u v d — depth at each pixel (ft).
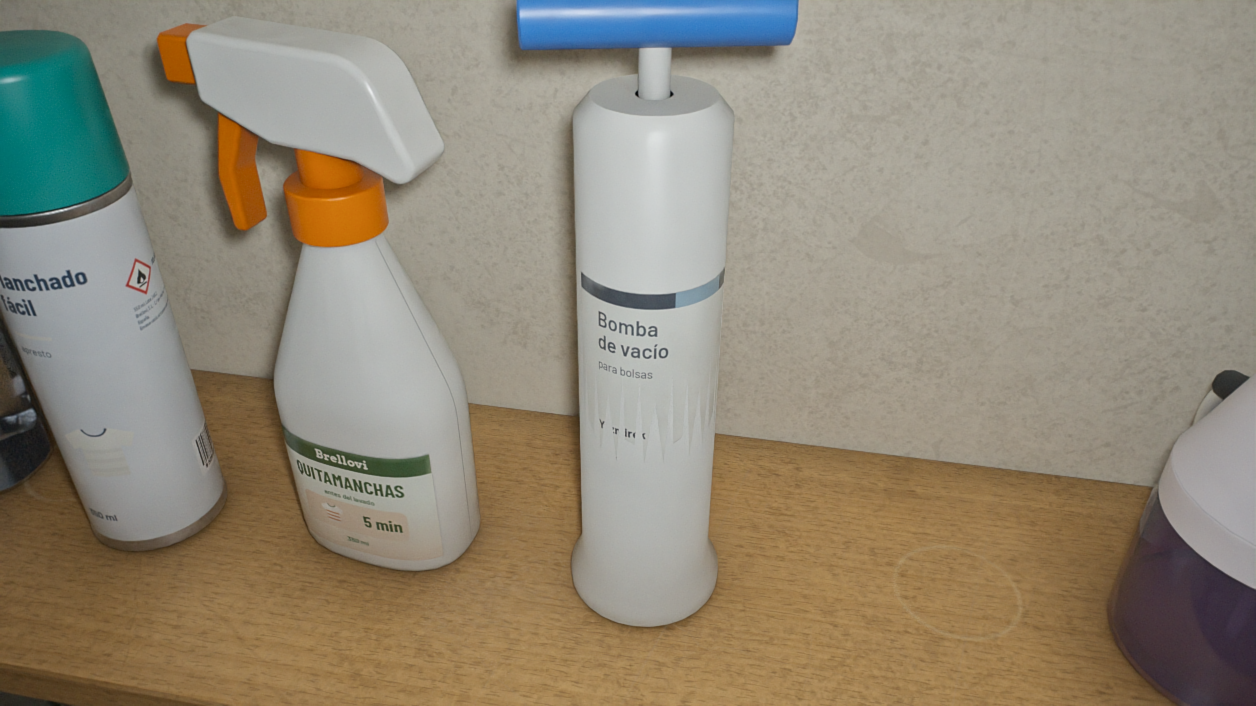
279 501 1.453
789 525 1.412
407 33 1.330
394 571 1.334
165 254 1.631
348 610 1.276
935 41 1.200
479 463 1.528
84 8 1.406
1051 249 1.320
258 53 0.993
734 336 1.498
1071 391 1.435
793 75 1.258
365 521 1.282
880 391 1.501
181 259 1.630
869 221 1.349
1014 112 1.229
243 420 1.621
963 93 1.228
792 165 1.326
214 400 1.668
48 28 1.436
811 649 1.224
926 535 1.395
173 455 1.311
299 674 1.190
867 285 1.405
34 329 1.151
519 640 1.235
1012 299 1.372
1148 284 1.320
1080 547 1.375
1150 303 1.335
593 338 1.052
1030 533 1.399
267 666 1.200
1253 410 1.024
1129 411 1.434
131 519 1.325
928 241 1.348
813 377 1.511
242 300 1.653
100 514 1.326
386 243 1.151
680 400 1.073
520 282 1.521
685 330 1.022
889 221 1.343
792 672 1.194
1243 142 1.195
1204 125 1.193
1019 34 1.177
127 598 1.293
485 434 1.590
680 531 1.189
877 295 1.410
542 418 1.627
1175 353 1.369
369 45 1.008
